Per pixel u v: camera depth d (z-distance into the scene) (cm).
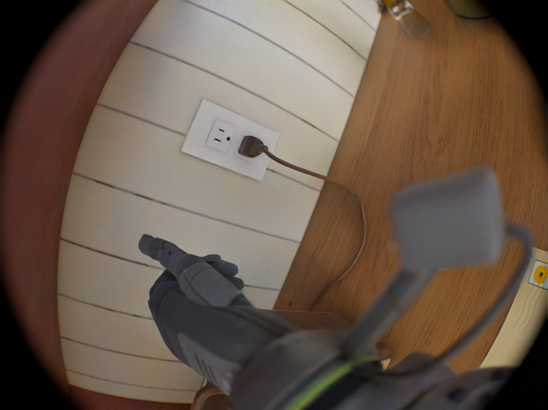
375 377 5.9
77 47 10.2
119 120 24.6
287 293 39.8
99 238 26.2
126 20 16.3
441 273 21.5
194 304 11.0
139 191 27.8
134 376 31.4
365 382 6.2
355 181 35.2
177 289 12.1
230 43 28.4
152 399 33.8
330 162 40.2
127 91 24.1
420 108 28.4
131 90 24.3
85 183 24.1
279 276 40.5
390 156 31.1
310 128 37.1
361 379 6.4
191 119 28.9
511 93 17.2
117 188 26.2
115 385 29.7
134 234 28.5
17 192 9.3
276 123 34.4
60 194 20.0
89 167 24.0
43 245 16.6
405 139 29.6
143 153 27.1
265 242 37.9
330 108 38.0
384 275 27.2
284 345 8.0
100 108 23.0
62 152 16.9
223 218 33.9
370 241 30.3
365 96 37.7
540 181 14.0
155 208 29.3
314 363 6.7
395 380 5.8
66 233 23.7
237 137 31.6
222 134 30.4
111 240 27.1
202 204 32.1
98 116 23.1
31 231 12.9
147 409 31.0
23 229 11.2
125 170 26.4
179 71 26.5
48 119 11.2
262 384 6.5
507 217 16.9
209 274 12.2
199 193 31.6
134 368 31.3
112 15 12.4
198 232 32.7
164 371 34.1
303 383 6.3
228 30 27.7
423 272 5.1
